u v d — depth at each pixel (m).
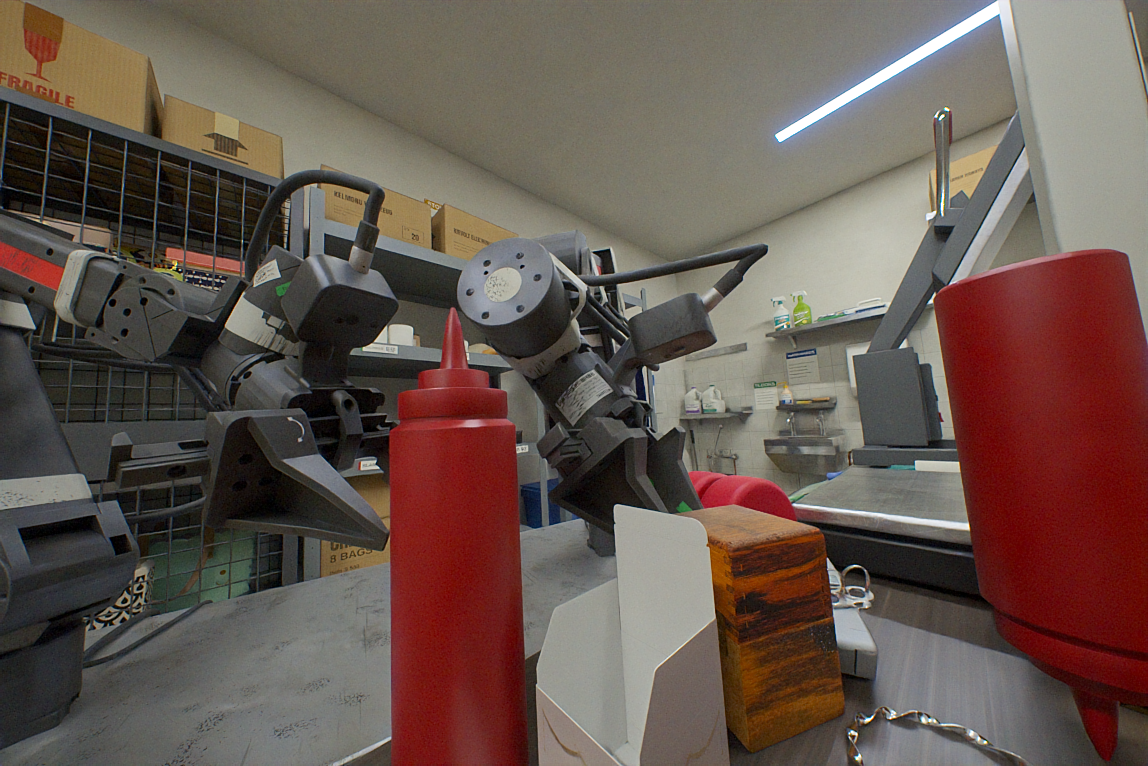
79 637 0.264
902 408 0.864
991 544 0.155
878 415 0.898
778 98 1.682
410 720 0.124
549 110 1.679
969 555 0.258
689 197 2.399
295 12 1.239
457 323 0.161
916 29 1.407
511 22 1.306
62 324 0.877
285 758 0.209
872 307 2.123
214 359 0.226
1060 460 0.136
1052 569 0.137
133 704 0.260
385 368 1.518
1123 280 0.133
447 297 1.722
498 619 0.134
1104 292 0.133
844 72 1.570
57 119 0.733
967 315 0.159
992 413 0.152
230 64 1.314
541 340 0.214
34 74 0.750
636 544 0.159
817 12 1.328
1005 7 0.487
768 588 0.164
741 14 1.321
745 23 1.352
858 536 0.307
